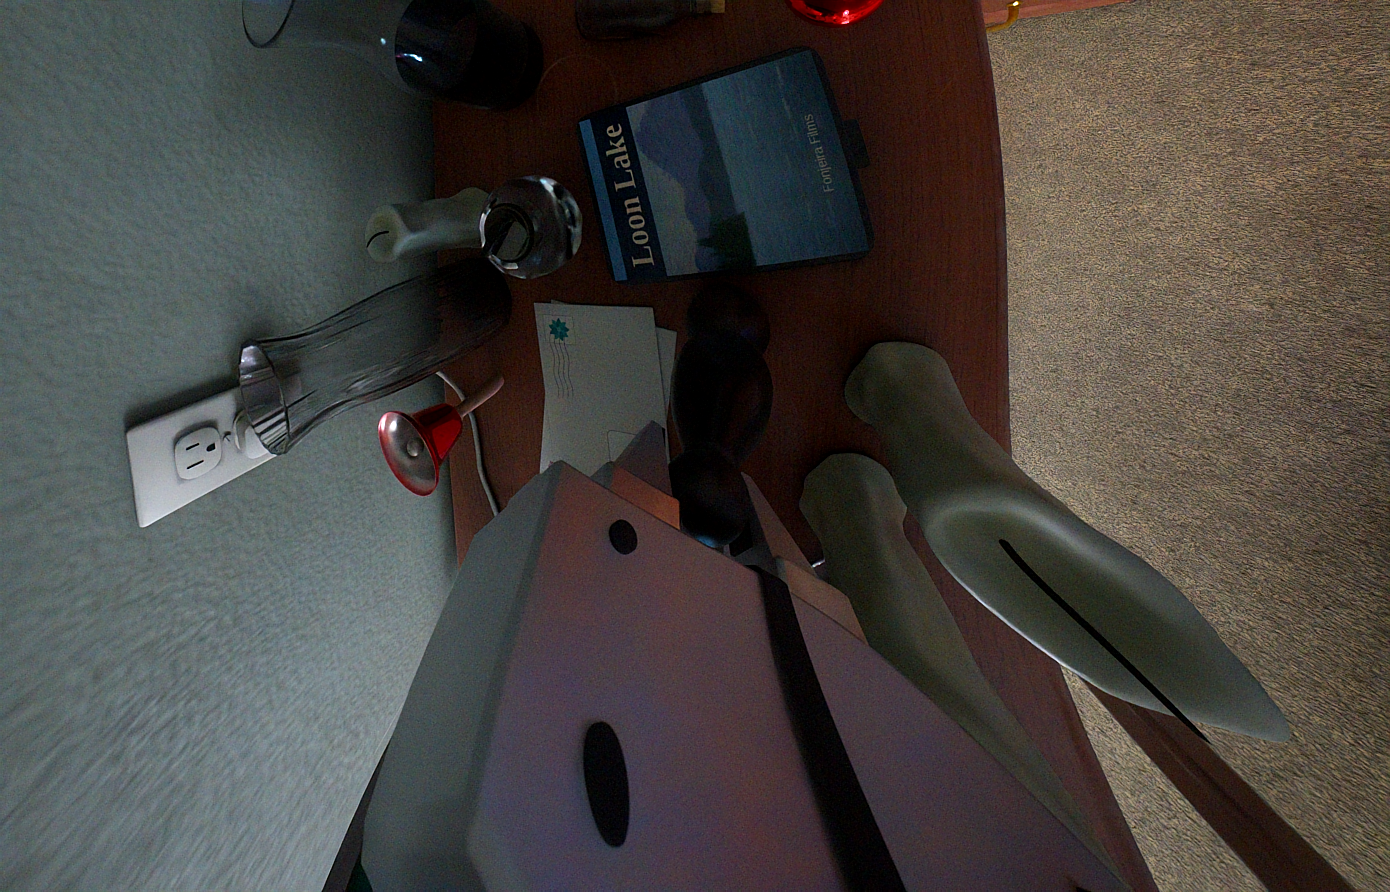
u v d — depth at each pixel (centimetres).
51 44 17.4
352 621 28.8
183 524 20.2
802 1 21.5
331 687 26.4
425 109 43.6
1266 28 47.6
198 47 24.3
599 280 29.4
